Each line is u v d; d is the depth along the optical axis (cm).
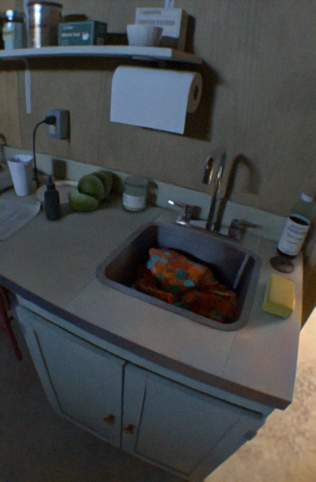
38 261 69.4
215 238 86.6
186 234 87.3
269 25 61.3
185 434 69.1
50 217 85.2
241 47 67.2
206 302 77.3
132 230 85.9
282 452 105.8
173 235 89.4
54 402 100.1
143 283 79.3
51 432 107.7
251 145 79.6
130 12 73.6
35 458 96.8
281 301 60.2
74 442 105.5
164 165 94.7
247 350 52.7
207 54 71.9
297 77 65.0
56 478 91.6
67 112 99.5
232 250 83.1
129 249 80.6
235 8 62.5
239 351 52.5
